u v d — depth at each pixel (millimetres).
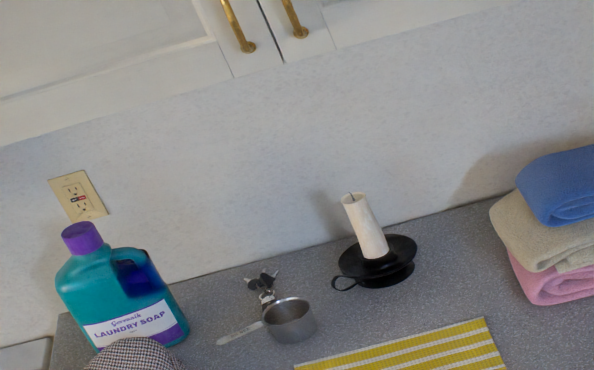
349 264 2014
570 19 1960
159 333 1972
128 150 2042
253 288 2076
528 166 1850
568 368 1644
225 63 1609
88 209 2095
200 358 1940
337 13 1579
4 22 1552
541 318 1769
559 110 2057
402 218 2160
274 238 2164
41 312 2223
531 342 1724
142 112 2003
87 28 1566
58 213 2103
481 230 2044
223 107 2009
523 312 1796
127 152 2044
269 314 1934
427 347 1786
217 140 2044
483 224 2059
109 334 1954
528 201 1789
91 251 1886
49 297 2204
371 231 1947
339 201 2130
